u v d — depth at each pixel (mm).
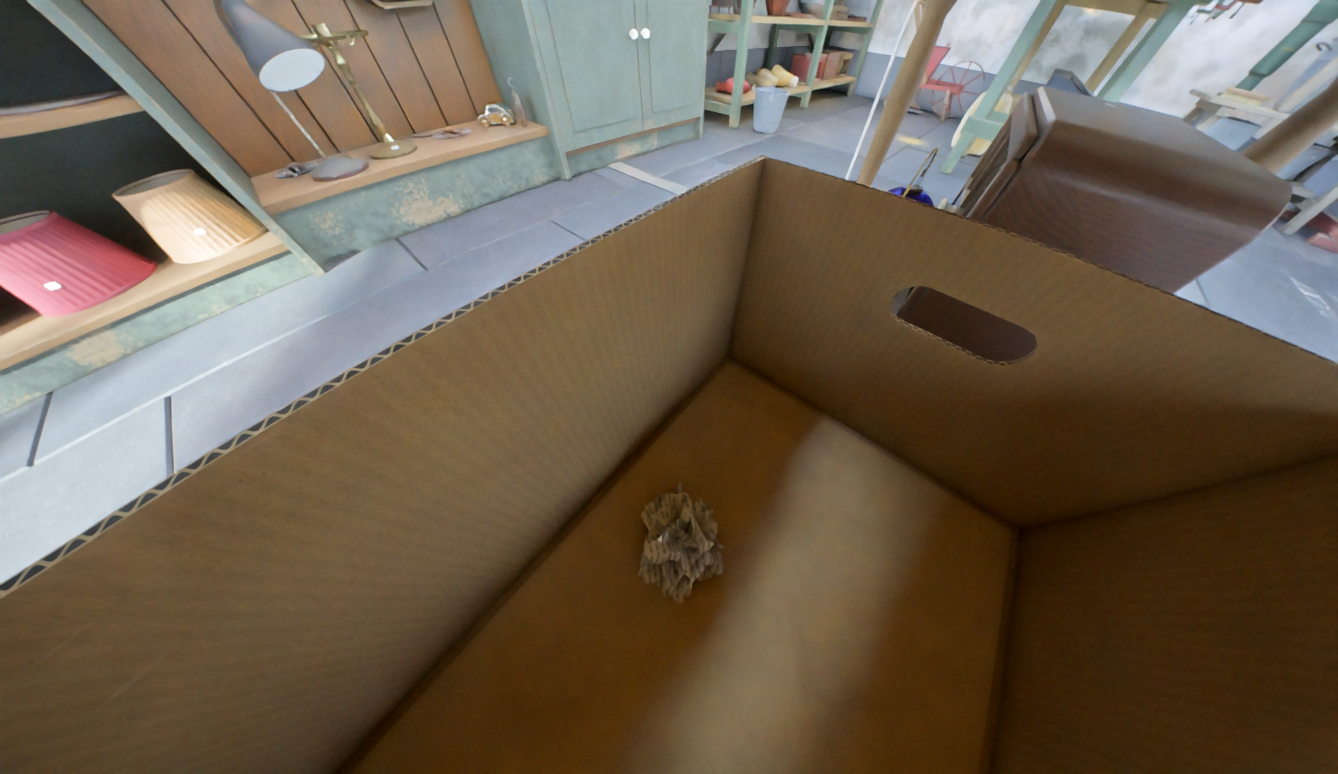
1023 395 215
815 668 226
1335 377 118
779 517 291
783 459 327
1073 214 269
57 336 534
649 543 223
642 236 165
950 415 264
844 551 275
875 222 207
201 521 78
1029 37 1108
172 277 650
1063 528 250
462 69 1025
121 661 75
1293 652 115
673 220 179
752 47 2020
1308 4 1211
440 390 119
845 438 344
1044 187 270
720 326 334
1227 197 211
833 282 254
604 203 1113
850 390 319
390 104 942
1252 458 153
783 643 235
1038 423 220
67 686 68
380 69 885
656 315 218
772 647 233
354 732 180
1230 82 1468
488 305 117
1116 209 249
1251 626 130
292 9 699
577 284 147
